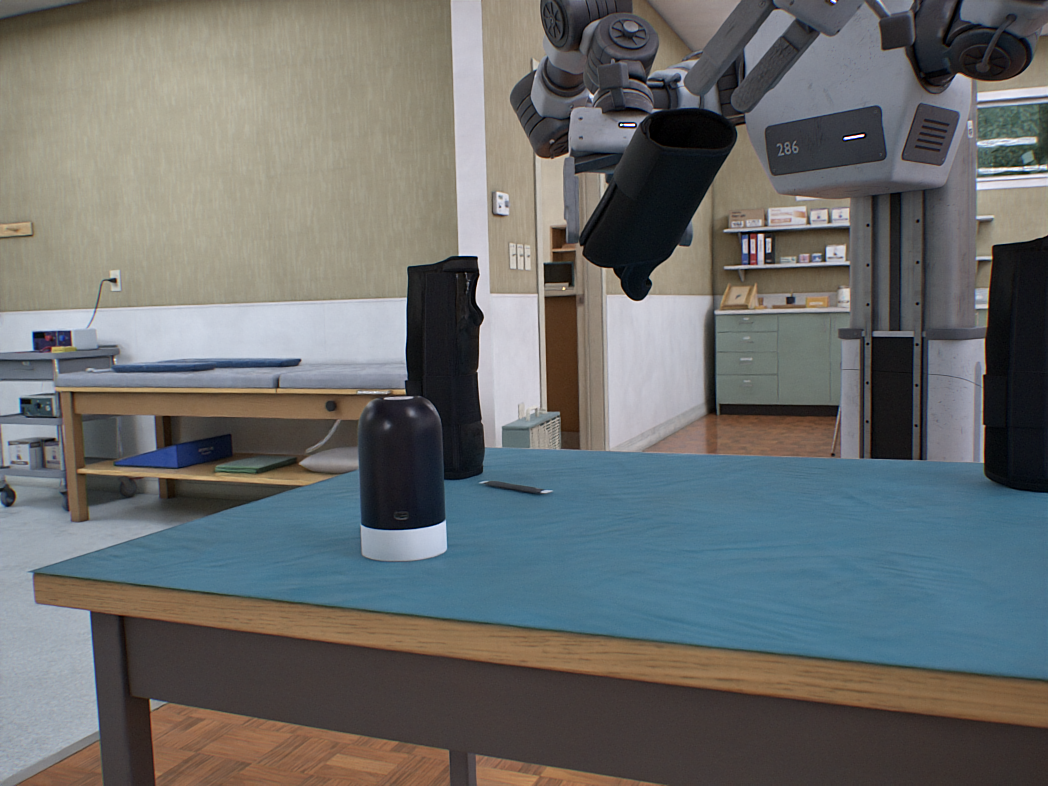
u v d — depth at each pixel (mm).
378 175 4604
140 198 5160
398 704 714
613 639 606
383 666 716
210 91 4923
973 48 1136
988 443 1042
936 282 1389
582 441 5703
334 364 4707
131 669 812
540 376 4671
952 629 595
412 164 4531
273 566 792
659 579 724
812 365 7942
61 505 5041
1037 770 553
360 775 2013
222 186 4950
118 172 5200
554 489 1094
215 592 721
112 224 5250
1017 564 734
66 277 5413
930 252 1392
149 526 4480
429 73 4453
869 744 588
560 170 9157
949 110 1266
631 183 841
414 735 711
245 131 4865
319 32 4651
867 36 1230
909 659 548
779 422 7690
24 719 2330
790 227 8159
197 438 5157
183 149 5022
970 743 566
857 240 1481
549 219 9245
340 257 4726
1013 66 1141
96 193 5272
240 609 714
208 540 889
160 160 5085
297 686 747
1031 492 1000
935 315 1394
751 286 8470
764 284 8549
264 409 4146
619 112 967
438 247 4521
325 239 4748
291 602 698
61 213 5383
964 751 568
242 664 766
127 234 5217
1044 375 974
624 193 852
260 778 2009
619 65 903
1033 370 984
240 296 4973
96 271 5325
